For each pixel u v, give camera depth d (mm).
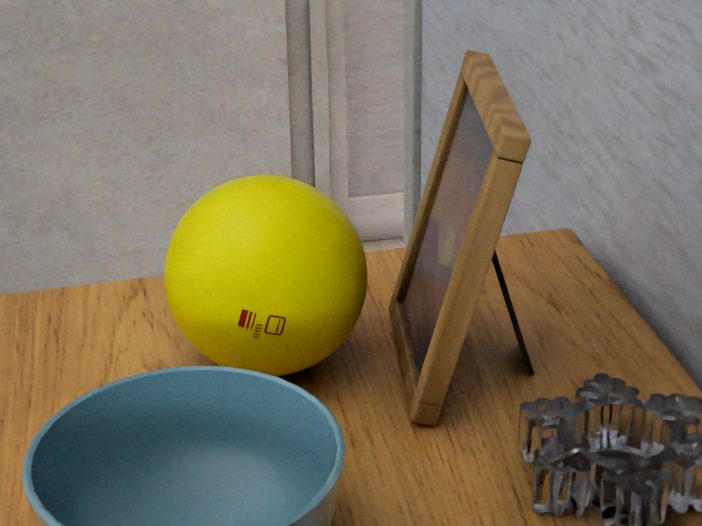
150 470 714
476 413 795
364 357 851
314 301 771
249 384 708
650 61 871
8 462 761
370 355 853
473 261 735
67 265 2382
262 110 2342
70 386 828
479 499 725
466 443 770
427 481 740
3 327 891
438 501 724
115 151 2310
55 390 824
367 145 2619
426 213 850
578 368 836
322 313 776
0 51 2186
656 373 829
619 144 937
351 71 2543
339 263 779
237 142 2358
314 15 2322
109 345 869
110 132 2293
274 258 762
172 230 2402
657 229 891
